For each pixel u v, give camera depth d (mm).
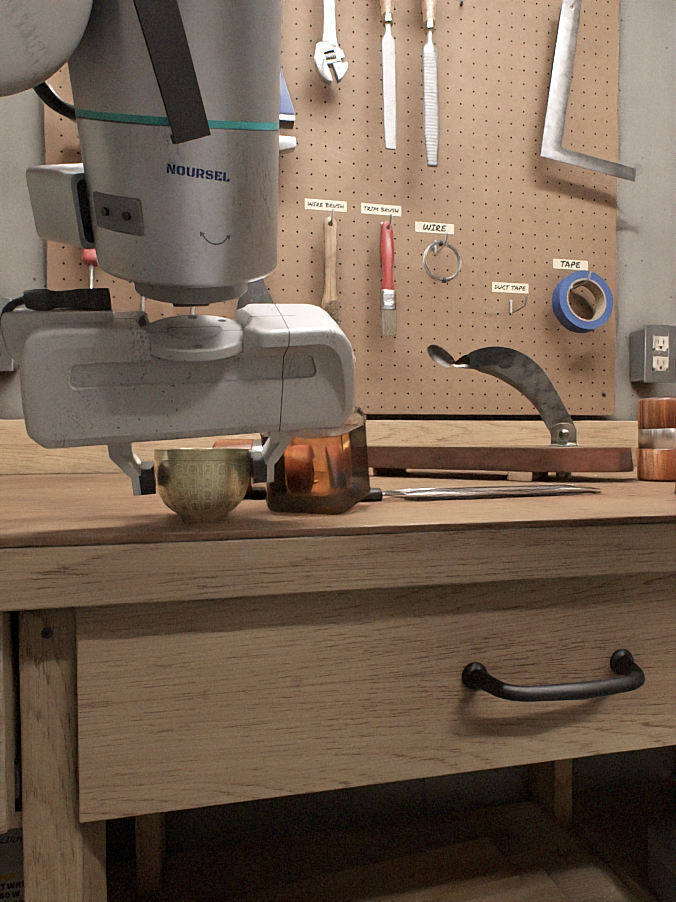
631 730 468
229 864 954
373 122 1022
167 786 394
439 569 395
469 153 1061
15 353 320
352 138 1015
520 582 444
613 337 1134
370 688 421
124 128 249
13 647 401
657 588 469
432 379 1059
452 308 1063
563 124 1058
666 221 1180
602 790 1149
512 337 1089
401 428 1055
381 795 1090
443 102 1048
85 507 488
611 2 1111
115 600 353
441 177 1051
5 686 374
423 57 992
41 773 394
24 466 927
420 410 1056
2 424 918
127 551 353
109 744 385
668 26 1168
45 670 392
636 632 466
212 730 399
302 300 1006
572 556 416
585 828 1038
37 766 393
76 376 325
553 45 1089
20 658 389
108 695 384
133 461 377
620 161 1154
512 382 820
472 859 912
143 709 389
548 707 452
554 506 483
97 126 254
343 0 1005
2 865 800
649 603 468
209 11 231
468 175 1062
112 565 352
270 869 943
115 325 321
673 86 1174
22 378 316
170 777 394
